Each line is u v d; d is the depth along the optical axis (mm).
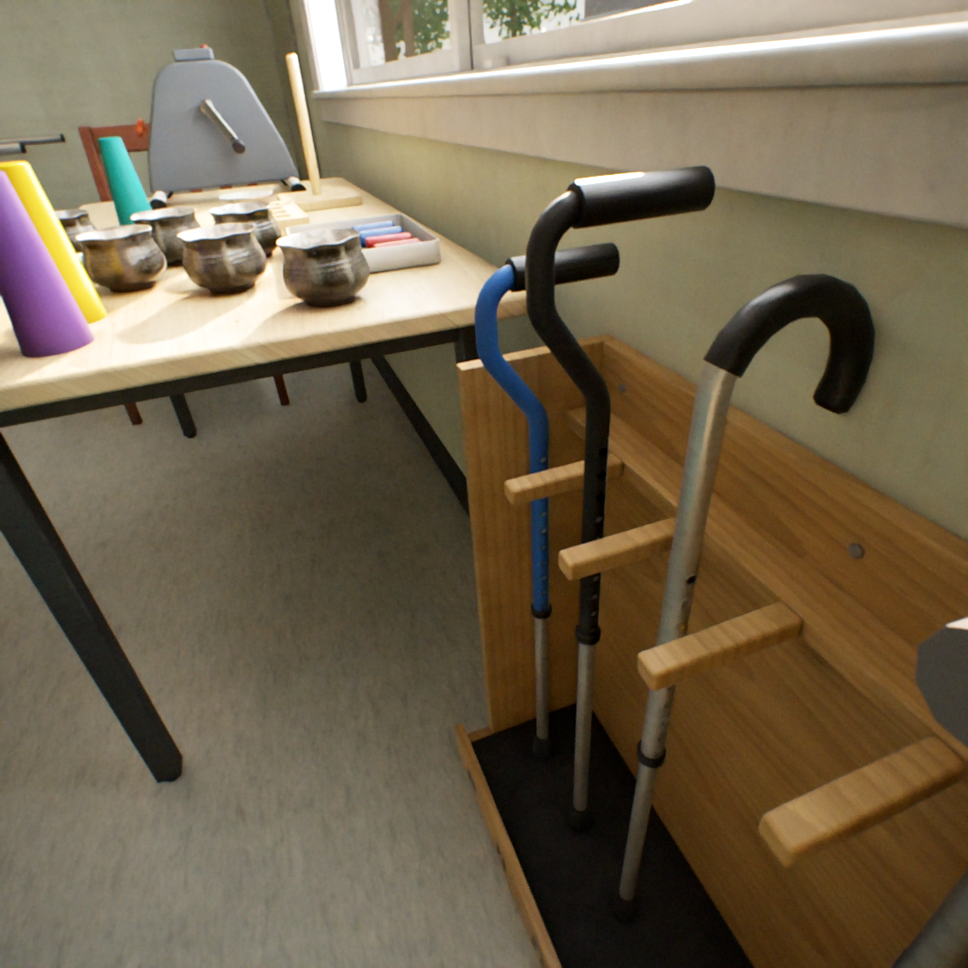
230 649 1291
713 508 572
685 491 439
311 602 1396
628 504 766
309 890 891
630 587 817
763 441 517
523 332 1006
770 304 372
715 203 532
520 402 644
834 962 599
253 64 3325
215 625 1353
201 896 893
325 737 1101
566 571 527
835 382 433
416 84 1103
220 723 1139
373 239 966
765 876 678
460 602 1367
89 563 1566
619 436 696
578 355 491
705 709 712
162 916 874
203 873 919
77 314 693
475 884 884
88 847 962
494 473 768
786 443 508
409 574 1456
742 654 445
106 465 1991
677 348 632
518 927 836
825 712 526
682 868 850
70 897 902
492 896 870
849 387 430
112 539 1647
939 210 348
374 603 1381
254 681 1217
